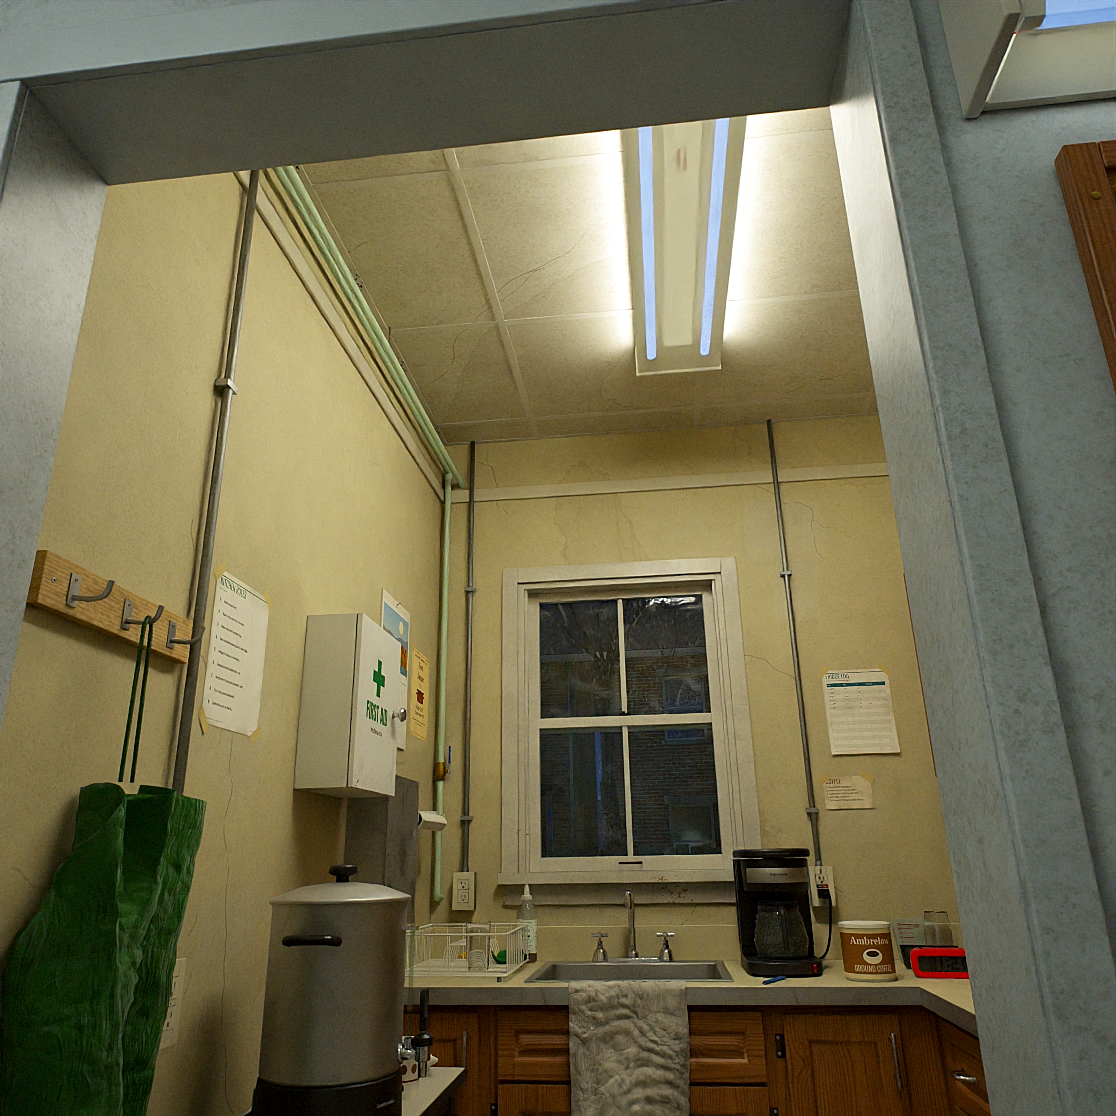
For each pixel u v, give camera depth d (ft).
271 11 3.140
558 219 7.220
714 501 10.397
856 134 2.967
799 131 6.385
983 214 2.549
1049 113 2.638
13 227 3.100
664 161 6.449
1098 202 2.433
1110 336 2.314
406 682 8.777
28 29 3.339
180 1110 4.422
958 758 2.301
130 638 4.120
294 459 6.330
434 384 9.676
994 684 2.070
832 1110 6.613
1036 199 2.543
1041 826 1.957
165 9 3.281
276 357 6.115
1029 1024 1.937
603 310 8.425
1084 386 2.333
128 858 3.808
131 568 4.264
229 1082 4.920
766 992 6.862
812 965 7.383
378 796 6.810
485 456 10.975
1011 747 2.019
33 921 3.349
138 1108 3.679
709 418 10.529
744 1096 6.707
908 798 9.040
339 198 6.951
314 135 3.452
